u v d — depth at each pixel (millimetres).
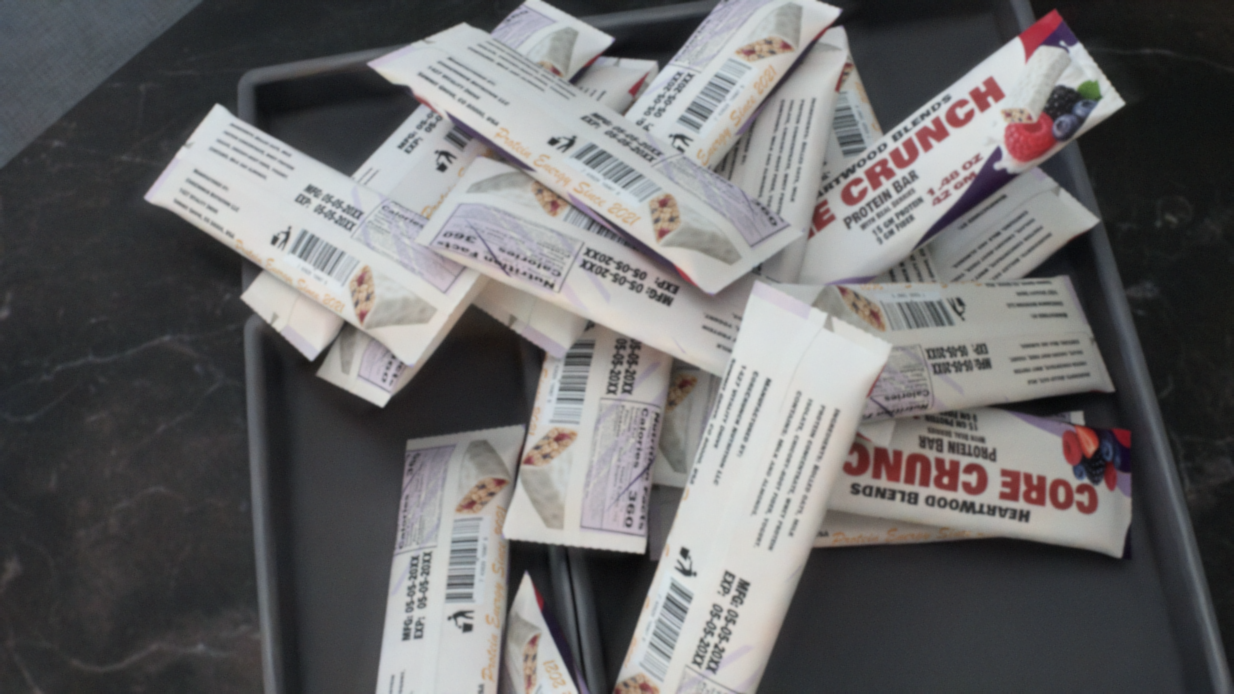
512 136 409
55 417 472
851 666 428
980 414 416
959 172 400
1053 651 427
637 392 409
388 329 401
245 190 445
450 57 435
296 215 431
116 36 1492
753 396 351
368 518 451
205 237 497
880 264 412
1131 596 433
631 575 441
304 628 436
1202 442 456
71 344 482
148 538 454
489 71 430
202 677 435
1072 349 431
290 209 433
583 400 410
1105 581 435
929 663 427
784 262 416
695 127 428
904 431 403
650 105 441
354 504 453
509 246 390
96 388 475
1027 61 398
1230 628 431
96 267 494
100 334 484
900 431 403
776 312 353
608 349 416
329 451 460
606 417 406
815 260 423
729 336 385
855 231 417
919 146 411
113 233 499
